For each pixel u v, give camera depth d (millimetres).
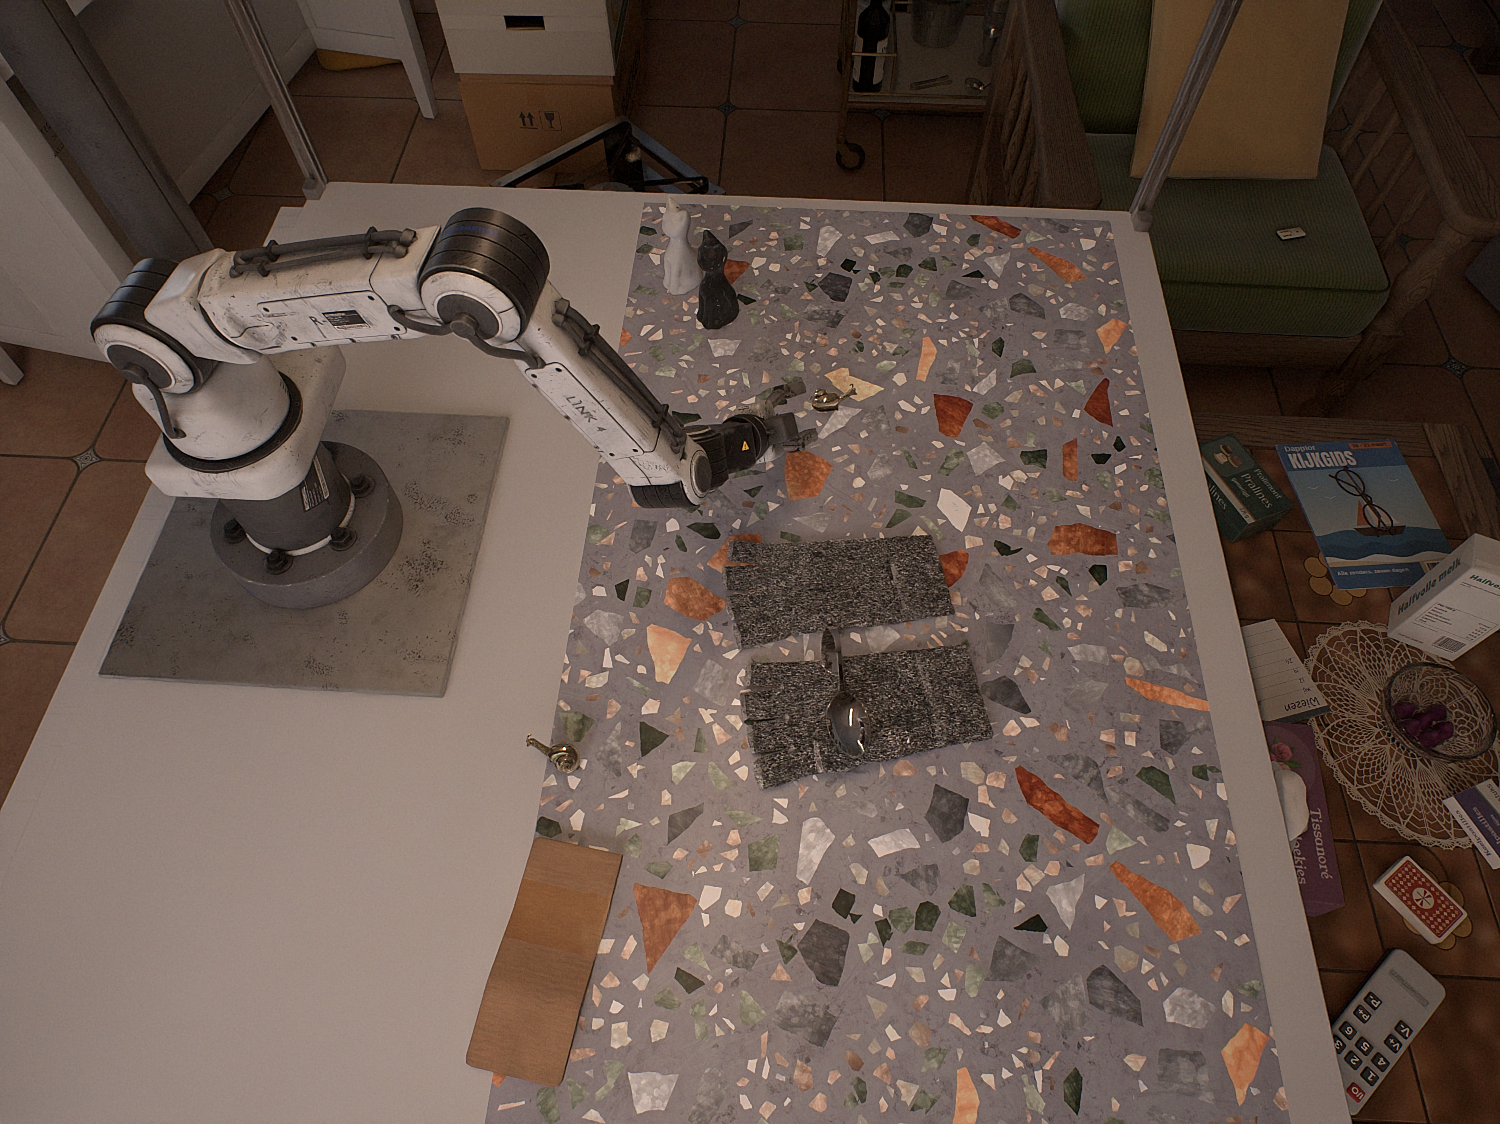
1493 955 1137
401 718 862
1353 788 1242
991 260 1165
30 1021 733
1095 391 1057
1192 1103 702
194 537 950
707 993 743
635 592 927
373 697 872
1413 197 1801
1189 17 1771
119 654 884
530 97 2415
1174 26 1785
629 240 1187
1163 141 1107
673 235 1067
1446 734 1242
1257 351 1949
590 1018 734
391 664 878
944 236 1188
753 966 753
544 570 941
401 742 850
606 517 972
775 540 957
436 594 916
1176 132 1098
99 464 2102
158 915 774
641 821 812
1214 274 1787
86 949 761
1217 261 1793
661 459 696
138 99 2078
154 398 698
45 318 1934
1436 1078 1071
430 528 955
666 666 887
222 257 644
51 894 783
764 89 2803
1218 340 1930
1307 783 1177
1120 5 1863
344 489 897
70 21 609
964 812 815
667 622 910
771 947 760
